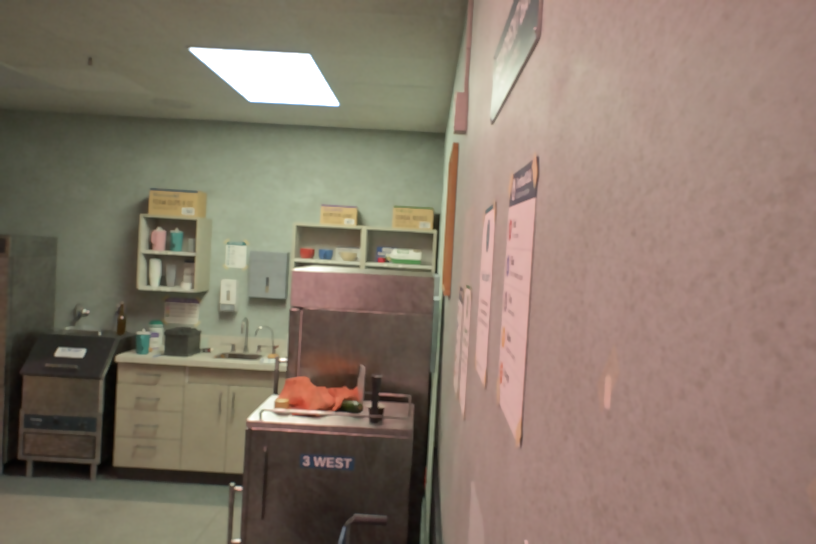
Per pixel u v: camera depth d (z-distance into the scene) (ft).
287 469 8.606
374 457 8.578
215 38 10.750
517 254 2.542
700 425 0.836
